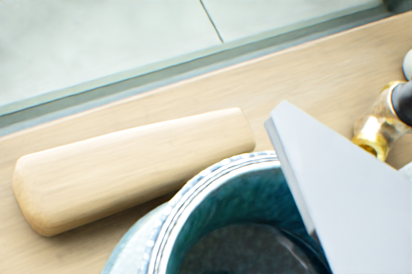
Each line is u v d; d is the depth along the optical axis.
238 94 0.633
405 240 0.052
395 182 0.058
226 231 0.555
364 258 0.054
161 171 0.523
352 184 0.063
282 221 0.478
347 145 0.069
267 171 0.423
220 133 0.557
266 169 0.421
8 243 0.500
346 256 0.057
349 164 0.066
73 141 0.545
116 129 0.565
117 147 0.511
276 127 0.087
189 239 0.406
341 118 0.684
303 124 0.081
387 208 0.056
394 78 0.735
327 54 0.699
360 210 0.059
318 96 0.678
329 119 0.677
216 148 0.552
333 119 0.679
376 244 0.054
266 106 0.645
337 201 0.063
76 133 0.548
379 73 0.727
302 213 0.071
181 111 0.599
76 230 0.526
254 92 0.642
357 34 0.727
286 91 0.661
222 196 0.412
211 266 0.552
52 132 0.539
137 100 0.582
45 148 0.533
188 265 0.541
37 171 0.478
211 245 0.551
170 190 0.555
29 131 0.530
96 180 0.496
